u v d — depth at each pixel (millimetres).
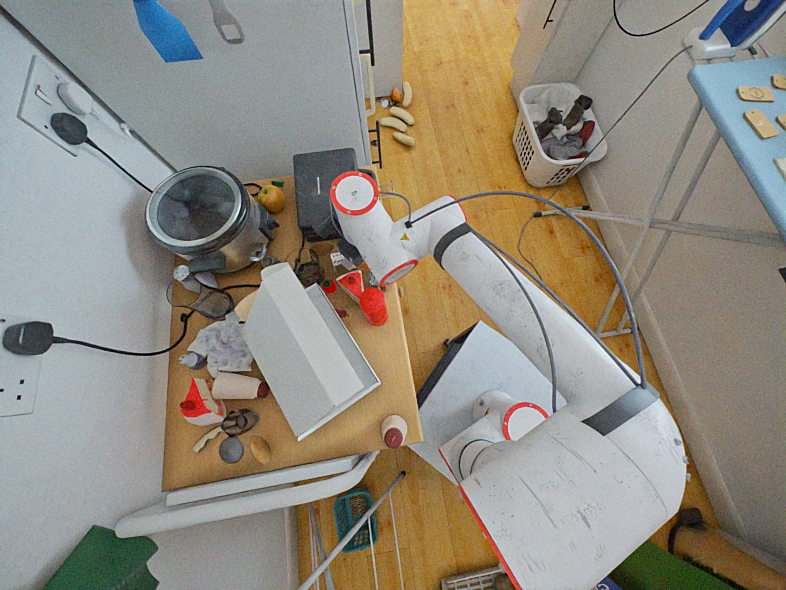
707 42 789
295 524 1220
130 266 624
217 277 749
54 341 440
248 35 534
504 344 888
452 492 1274
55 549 421
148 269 672
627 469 234
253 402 664
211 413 610
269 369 593
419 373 1415
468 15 2157
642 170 1363
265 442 633
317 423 601
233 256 666
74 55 519
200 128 694
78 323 501
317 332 499
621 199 1501
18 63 473
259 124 710
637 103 1336
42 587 401
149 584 548
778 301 964
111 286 573
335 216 600
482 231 1644
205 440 630
